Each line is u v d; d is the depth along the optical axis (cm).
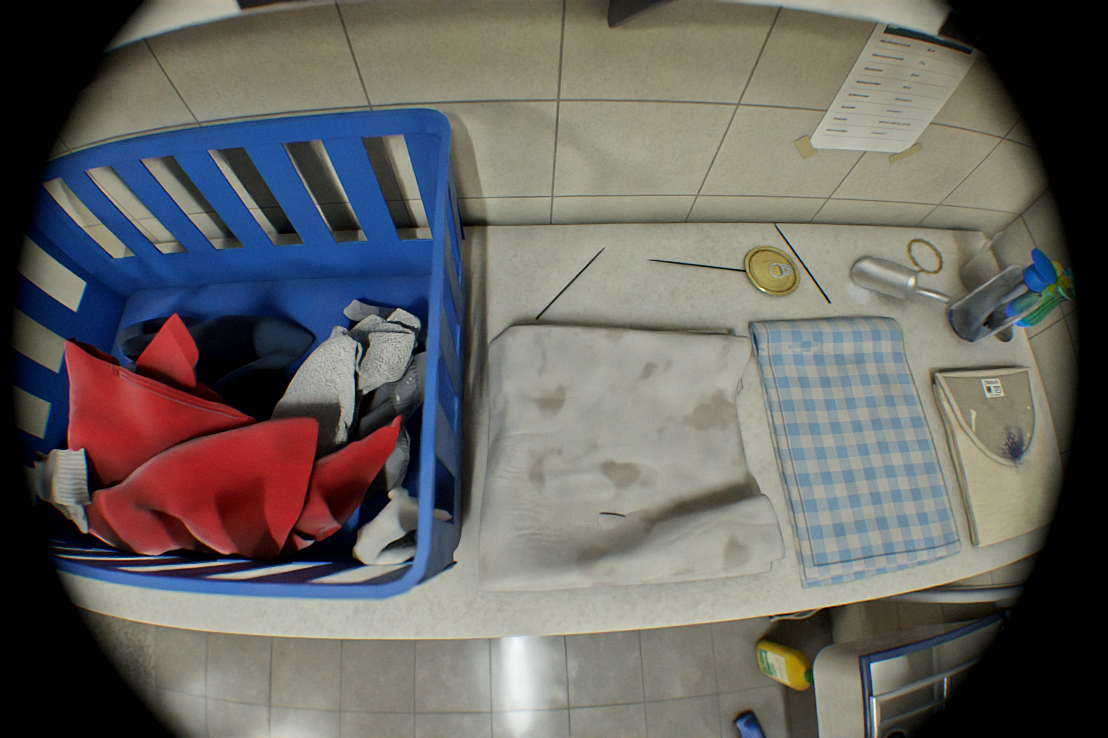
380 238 54.8
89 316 52.7
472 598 47.4
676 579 46.6
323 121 39.7
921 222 68.5
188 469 36.1
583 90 46.9
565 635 119.2
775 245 65.9
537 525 46.6
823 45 41.7
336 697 110.9
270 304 59.6
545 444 50.5
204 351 49.8
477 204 62.6
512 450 48.0
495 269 63.0
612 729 110.2
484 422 54.7
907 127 50.7
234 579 26.5
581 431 52.5
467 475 52.3
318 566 37.2
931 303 63.1
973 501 50.4
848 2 18.3
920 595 76.4
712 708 112.3
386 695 111.8
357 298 60.3
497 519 45.5
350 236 64.5
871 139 52.9
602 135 52.6
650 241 65.5
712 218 67.4
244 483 38.2
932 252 66.8
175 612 45.1
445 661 115.8
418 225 66.0
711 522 45.3
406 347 47.4
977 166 56.0
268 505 38.7
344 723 108.5
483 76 44.9
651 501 50.6
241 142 40.7
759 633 119.8
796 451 53.4
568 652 117.5
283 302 59.8
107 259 53.6
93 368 37.6
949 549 49.1
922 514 50.8
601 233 65.8
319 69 42.5
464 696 112.6
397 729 108.7
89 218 57.5
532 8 38.6
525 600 47.4
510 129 51.3
